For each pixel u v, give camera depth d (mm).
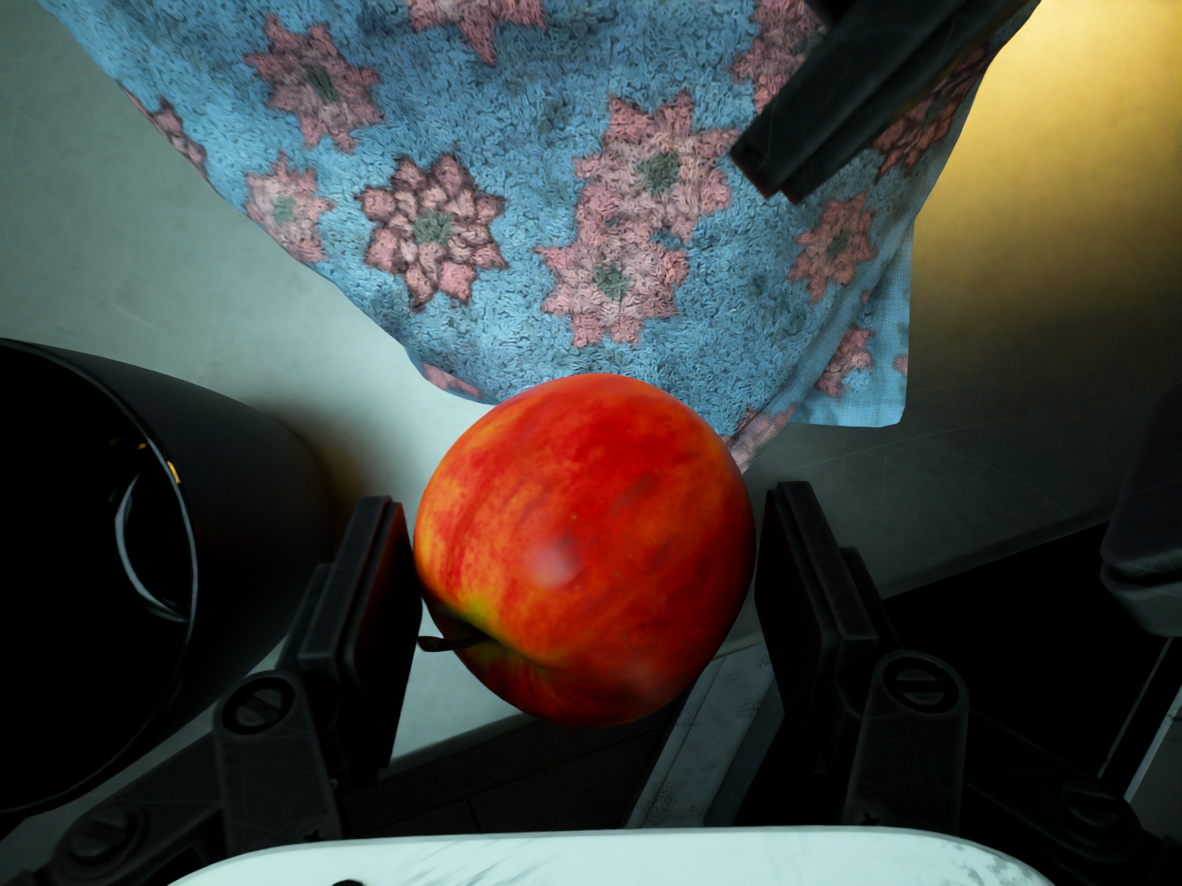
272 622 168
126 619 211
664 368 188
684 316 181
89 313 223
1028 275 205
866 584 126
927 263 207
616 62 150
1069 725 305
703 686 969
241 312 220
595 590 116
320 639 109
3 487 186
